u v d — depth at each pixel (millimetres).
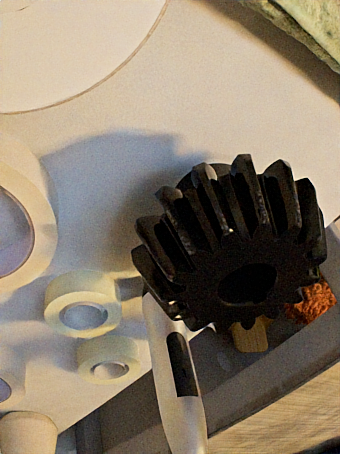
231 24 176
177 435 199
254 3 151
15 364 314
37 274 229
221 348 939
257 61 191
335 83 206
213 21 174
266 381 335
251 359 990
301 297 209
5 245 242
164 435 402
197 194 188
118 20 106
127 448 438
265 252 178
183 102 200
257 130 219
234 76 195
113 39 110
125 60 117
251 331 926
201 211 184
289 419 368
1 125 189
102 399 409
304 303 877
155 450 402
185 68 188
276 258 182
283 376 323
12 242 241
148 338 252
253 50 186
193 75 191
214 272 180
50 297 259
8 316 288
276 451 462
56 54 109
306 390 317
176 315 198
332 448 551
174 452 196
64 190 223
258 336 925
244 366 948
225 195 184
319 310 901
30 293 275
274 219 179
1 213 225
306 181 197
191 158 224
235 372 907
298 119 218
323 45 161
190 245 169
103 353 312
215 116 209
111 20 106
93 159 213
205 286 186
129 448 436
